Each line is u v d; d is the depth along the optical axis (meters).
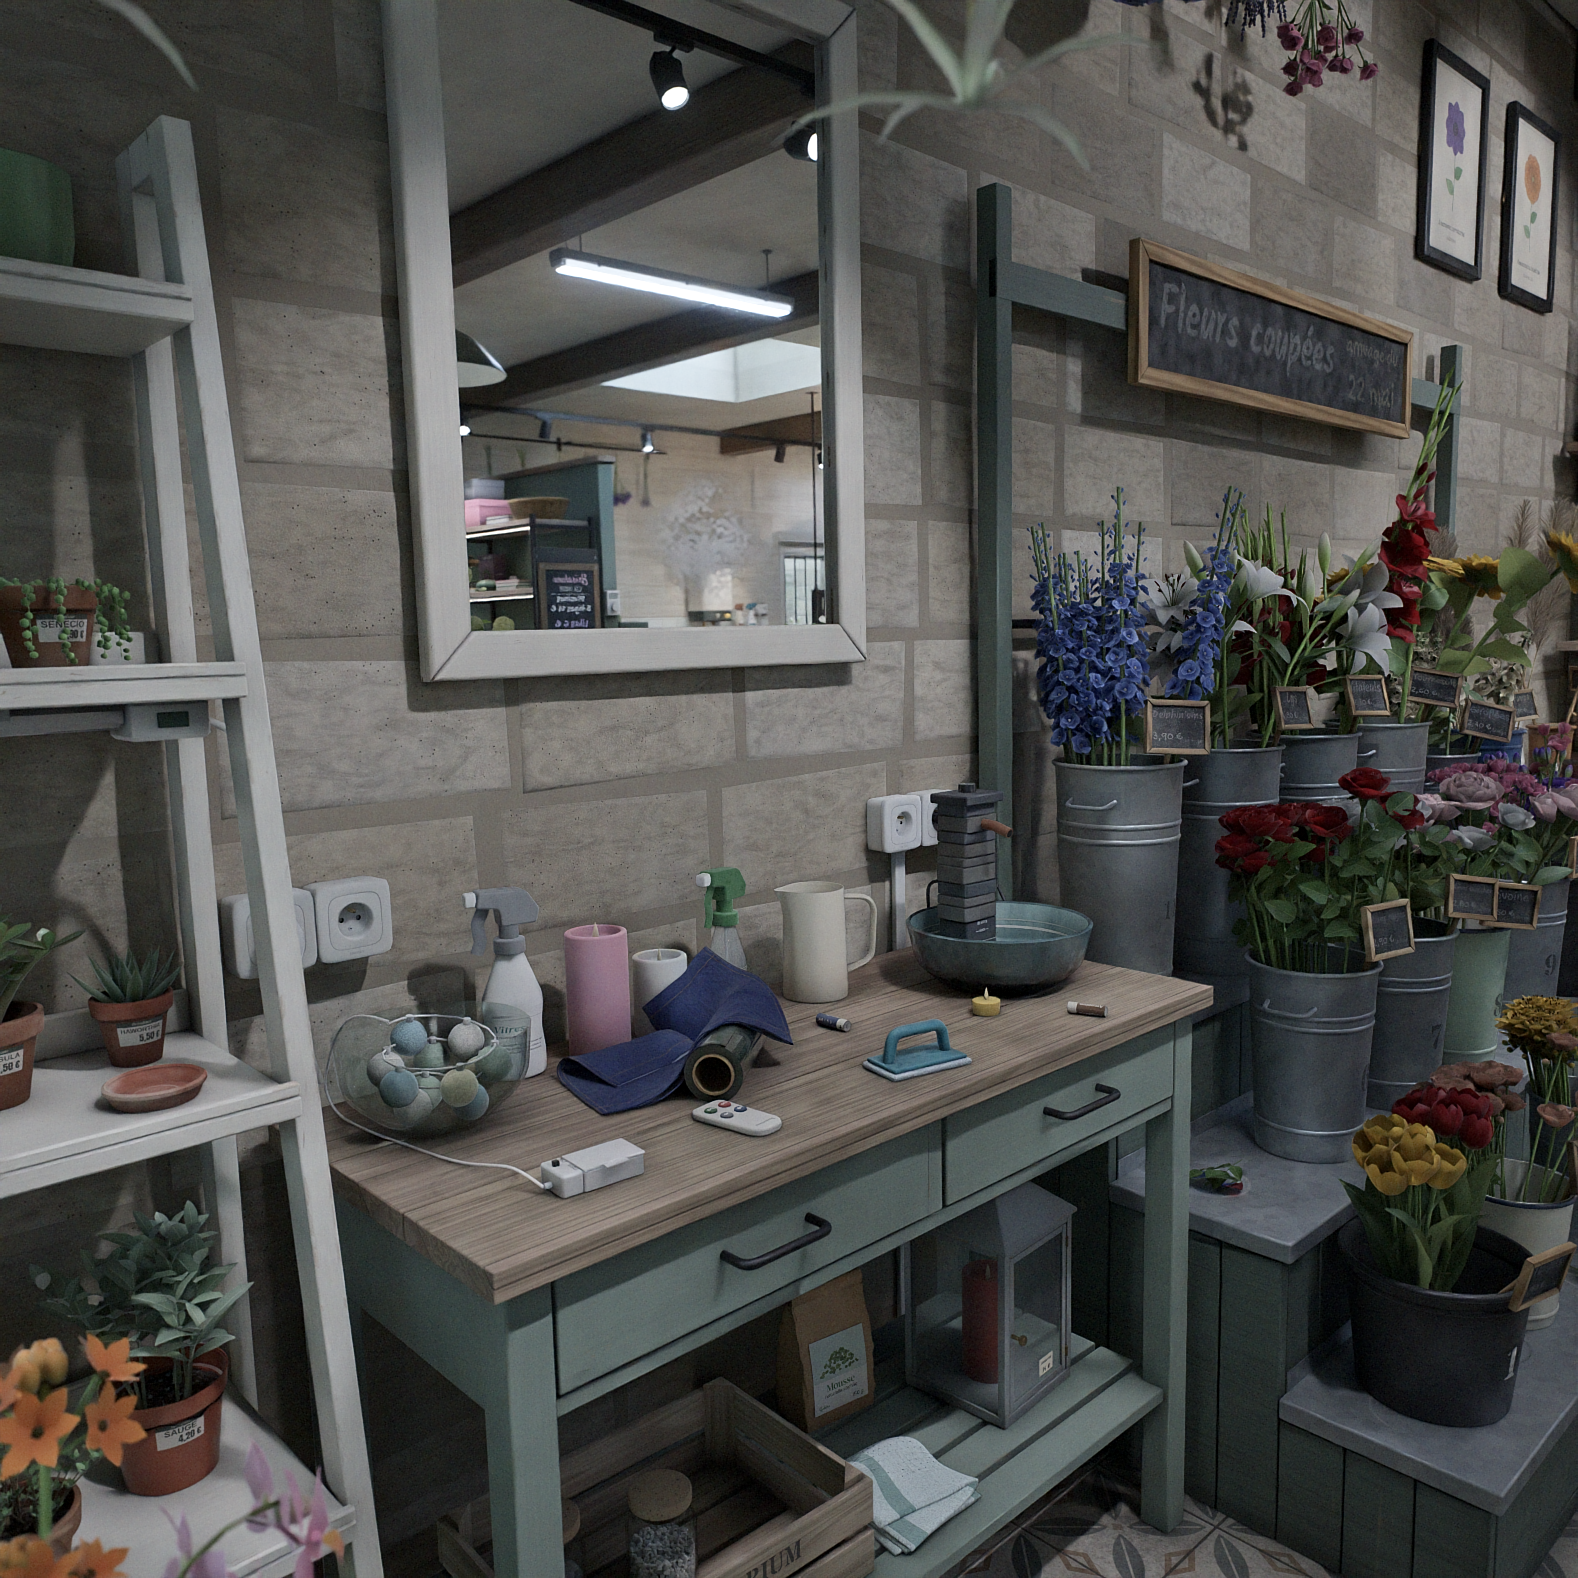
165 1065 1.111
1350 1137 2.014
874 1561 1.498
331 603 1.373
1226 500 1.885
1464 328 3.400
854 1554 1.455
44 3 1.151
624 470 1.594
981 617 2.069
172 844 1.285
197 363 1.086
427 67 1.362
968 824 1.790
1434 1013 2.191
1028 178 2.118
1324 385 2.714
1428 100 3.091
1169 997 1.717
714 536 1.698
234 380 1.290
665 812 1.705
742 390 1.713
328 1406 1.110
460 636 1.440
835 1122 1.308
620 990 1.510
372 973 1.441
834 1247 1.312
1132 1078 1.679
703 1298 1.194
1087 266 2.246
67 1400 1.219
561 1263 1.058
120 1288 1.148
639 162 1.574
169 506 1.194
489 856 1.531
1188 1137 1.793
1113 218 2.289
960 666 2.096
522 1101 1.387
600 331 1.555
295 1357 1.414
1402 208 3.084
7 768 1.180
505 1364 1.055
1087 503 2.301
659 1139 1.274
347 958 1.373
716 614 1.713
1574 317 3.981
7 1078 1.054
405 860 1.457
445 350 1.401
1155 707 1.940
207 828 1.240
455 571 1.430
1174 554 2.513
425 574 1.408
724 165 1.663
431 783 1.470
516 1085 1.438
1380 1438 1.700
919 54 1.920
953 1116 1.428
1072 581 2.123
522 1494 1.073
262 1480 0.461
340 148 1.344
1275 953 2.106
